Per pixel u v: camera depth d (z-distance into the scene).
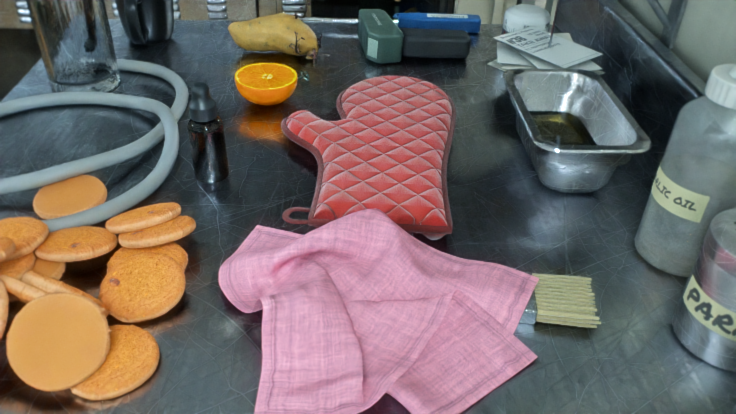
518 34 0.800
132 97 0.721
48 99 0.726
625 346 0.464
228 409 0.411
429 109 0.696
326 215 0.546
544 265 0.534
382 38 0.831
